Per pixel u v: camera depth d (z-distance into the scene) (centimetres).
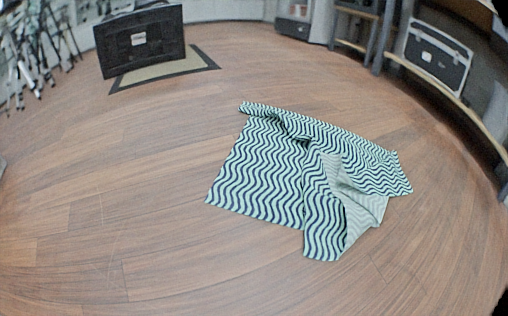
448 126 59.7
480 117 42.0
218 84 60.2
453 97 45.8
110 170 32.6
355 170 33.7
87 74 86.9
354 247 23.5
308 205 27.0
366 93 65.9
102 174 31.7
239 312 17.7
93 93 61.4
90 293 15.7
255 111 45.7
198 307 17.9
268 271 21.8
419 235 23.0
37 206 23.2
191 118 45.4
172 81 63.0
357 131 44.8
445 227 22.6
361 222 24.4
